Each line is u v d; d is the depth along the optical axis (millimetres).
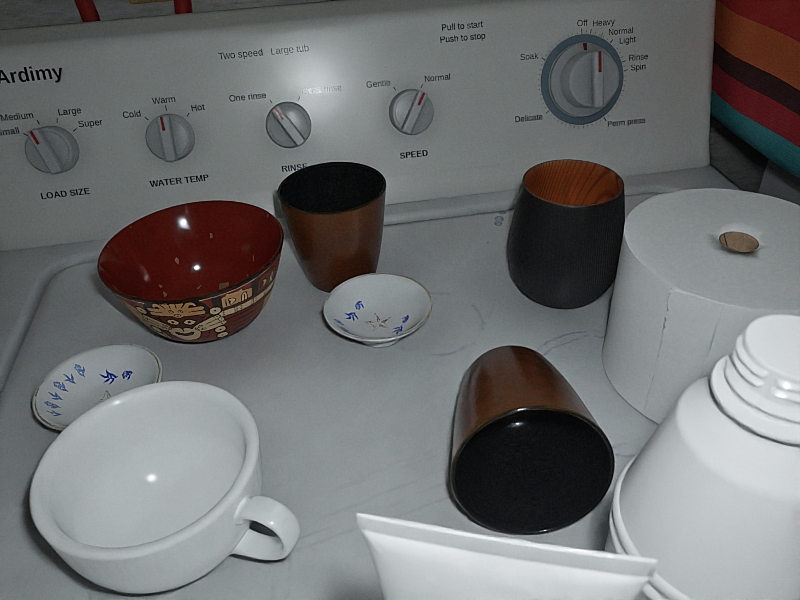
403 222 618
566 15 608
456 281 529
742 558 176
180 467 374
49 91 566
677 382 380
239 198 612
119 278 464
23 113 568
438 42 599
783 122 586
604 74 597
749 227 392
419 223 603
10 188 583
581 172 485
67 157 567
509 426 401
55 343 490
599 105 595
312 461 394
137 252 488
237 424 345
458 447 322
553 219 439
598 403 421
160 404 361
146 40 566
